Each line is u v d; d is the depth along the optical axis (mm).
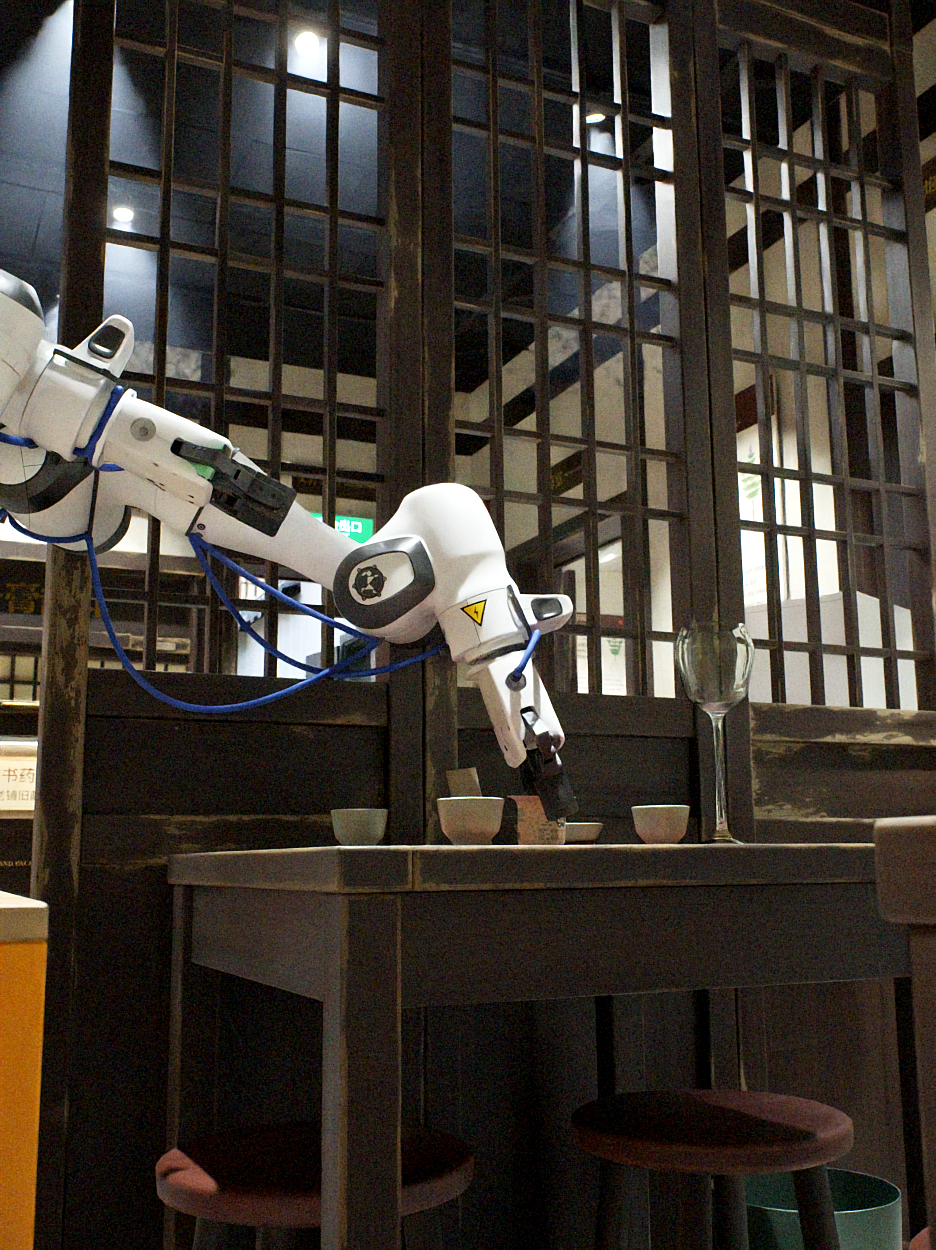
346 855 933
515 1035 1748
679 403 2030
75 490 1343
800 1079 1932
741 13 2217
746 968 1086
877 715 2091
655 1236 1788
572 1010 1790
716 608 1981
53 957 1494
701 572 1980
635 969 1041
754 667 2826
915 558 2224
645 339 2035
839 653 2102
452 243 1885
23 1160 539
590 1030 1797
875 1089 1988
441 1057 1675
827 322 2213
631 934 1044
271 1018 1612
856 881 1129
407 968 959
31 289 1018
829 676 2707
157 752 1605
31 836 2763
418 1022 1669
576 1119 1352
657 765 1915
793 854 1103
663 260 2101
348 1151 905
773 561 2068
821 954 1121
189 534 1345
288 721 1668
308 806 1676
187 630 5583
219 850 1602
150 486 1343
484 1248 1681
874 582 3657
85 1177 1491
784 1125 1294
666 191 2105
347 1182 901
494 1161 1706
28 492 1303
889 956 1153
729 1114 1353
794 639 2771
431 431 1819
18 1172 537
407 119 1886
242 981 1604
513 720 1227
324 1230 923
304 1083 1616
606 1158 1283
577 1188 1750
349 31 1893
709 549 1993
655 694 4696
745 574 4194
